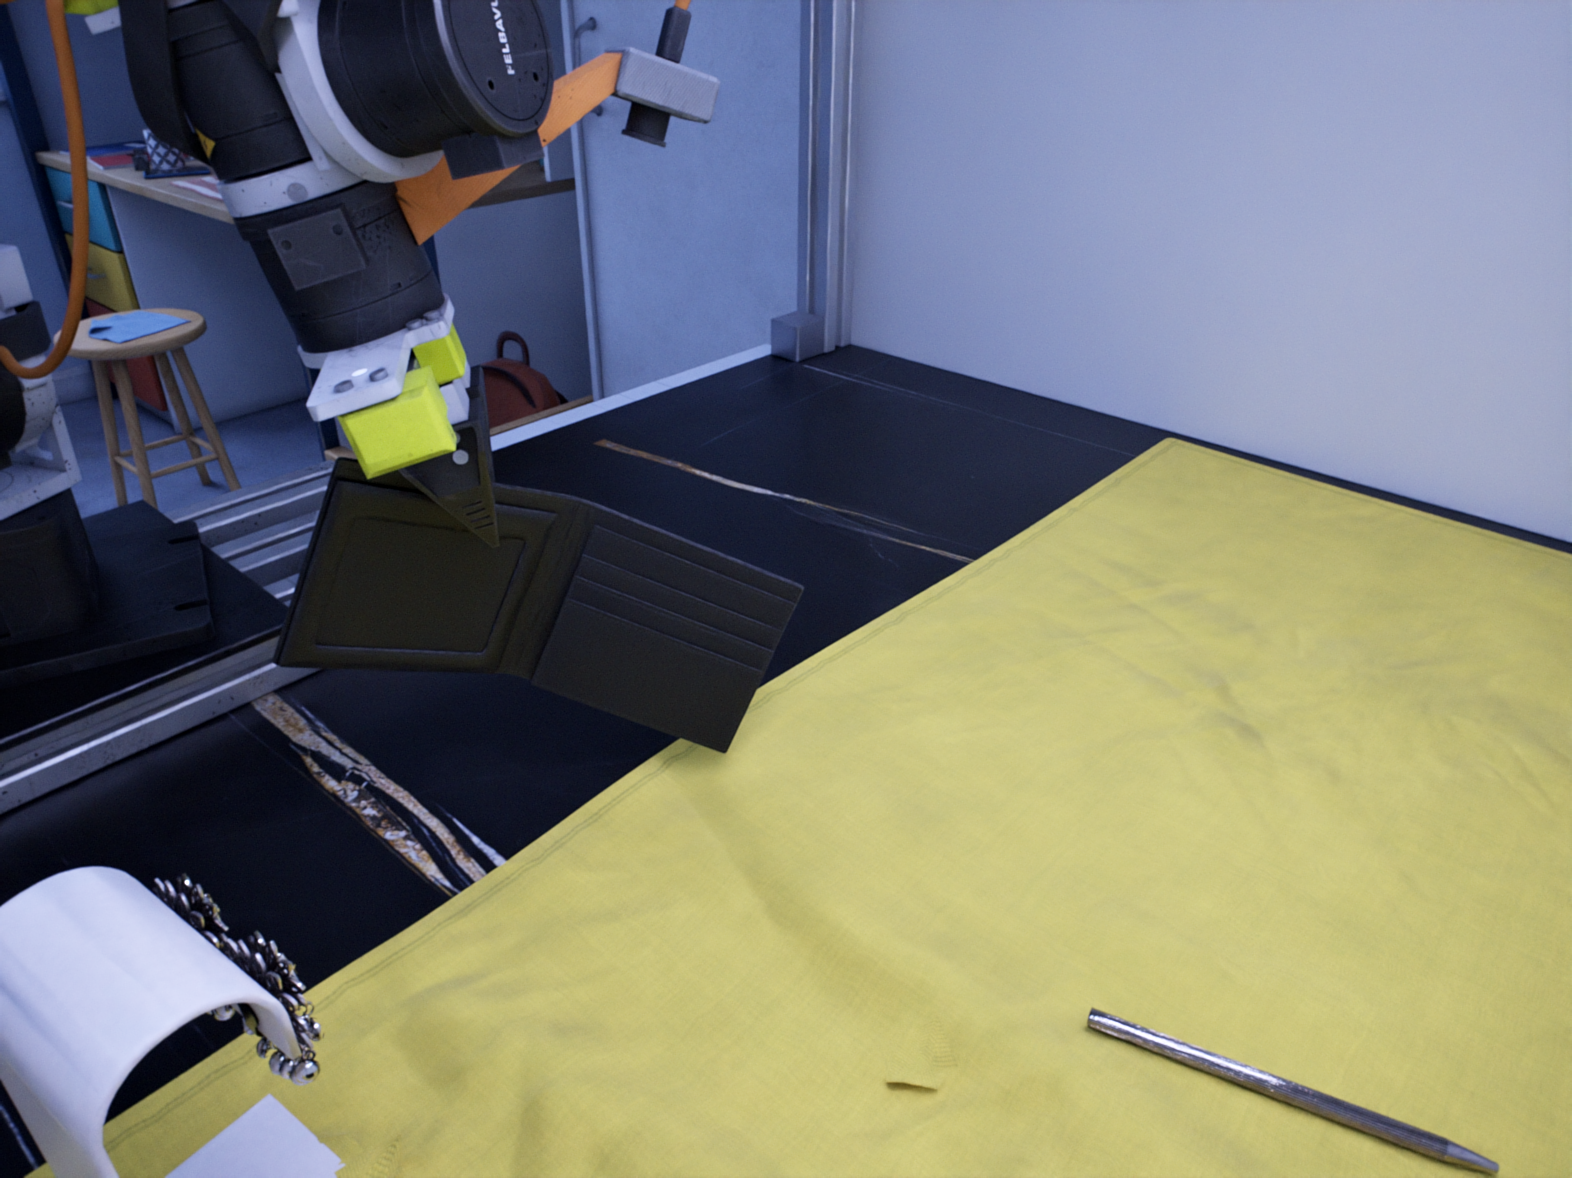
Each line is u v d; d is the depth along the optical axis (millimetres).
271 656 579
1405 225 730
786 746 542
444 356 381
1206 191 809
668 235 1955
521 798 509
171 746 540
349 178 355
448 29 301
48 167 3038
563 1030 392
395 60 309
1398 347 761
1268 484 810
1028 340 958
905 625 639
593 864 471
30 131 3026
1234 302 826
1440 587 680
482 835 487
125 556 594
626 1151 347
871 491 798
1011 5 856
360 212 361
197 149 360
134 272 2953
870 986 411
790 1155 356
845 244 1035
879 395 970
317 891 457
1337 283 772
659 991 414
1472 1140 361
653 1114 359
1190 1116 367
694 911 448
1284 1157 356
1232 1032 398
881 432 895
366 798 508
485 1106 370
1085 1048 390
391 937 436
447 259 2507
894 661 607
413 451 342
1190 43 778
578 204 2070
